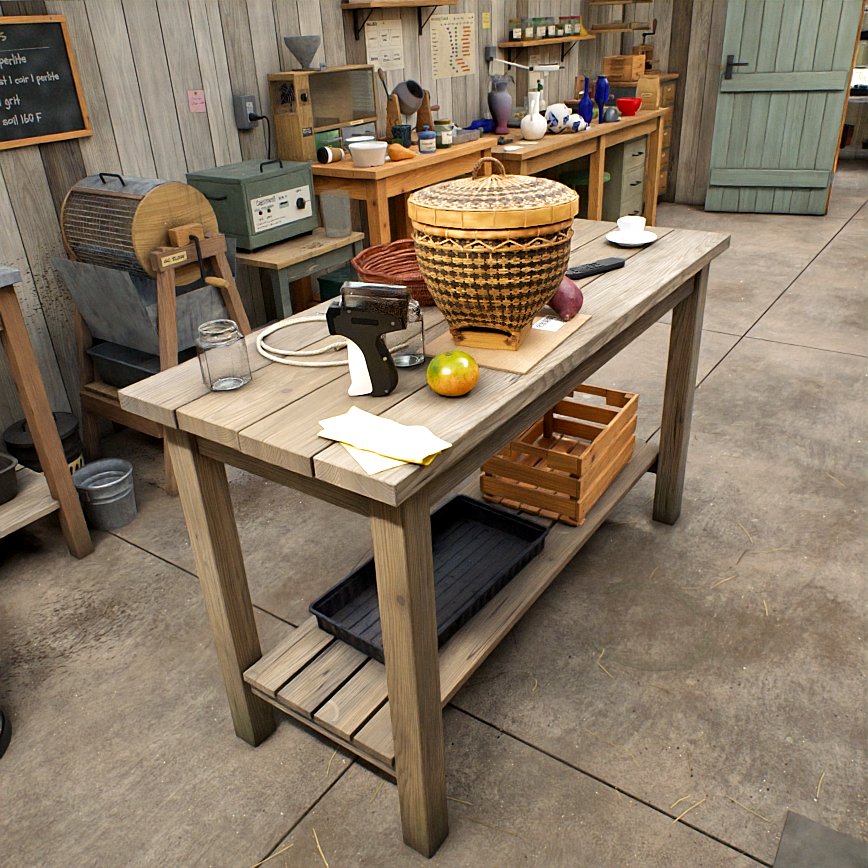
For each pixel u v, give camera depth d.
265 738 1.684
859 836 1.432
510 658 1.867
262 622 2.020
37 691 1.843
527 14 4.672
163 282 2.356
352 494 1.145
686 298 2.001
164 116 2.865
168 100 2.863
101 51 2.618
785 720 1.669
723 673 1.794
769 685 1.757
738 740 1.630
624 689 1.766
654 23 5.437
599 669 1.823
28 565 2.285
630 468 2.188
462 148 3.416
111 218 2.626
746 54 5.215
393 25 3.744
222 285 2.380
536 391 1.263
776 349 3.441
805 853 1.404
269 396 1.242
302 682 1.533
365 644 1.568
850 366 3.247
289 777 1.600
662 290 1.652
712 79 5.560
